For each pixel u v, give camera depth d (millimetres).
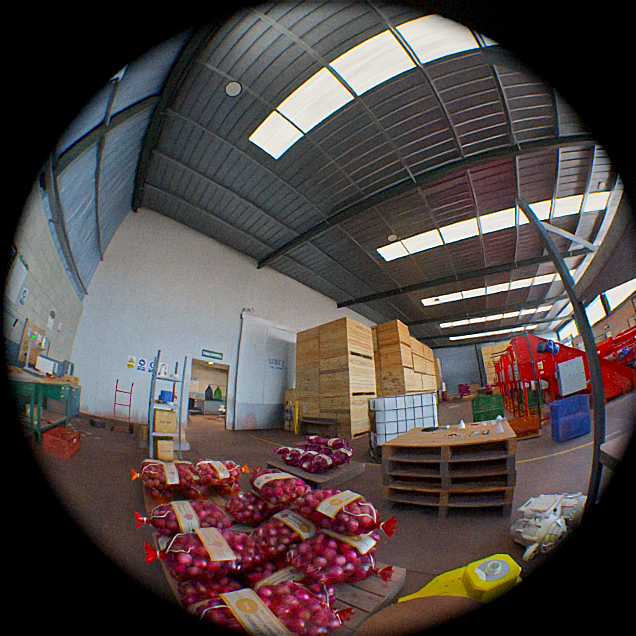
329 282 10493
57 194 839
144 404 4155
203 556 371
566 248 4713
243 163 4228
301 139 3659
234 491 1410
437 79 1812
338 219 5775
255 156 4067
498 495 948
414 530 1001
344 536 625
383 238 7024
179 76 1472
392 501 1488
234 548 500
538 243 5200
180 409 2255
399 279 9743
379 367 10123
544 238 342
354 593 397
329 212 6045
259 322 8024
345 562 462
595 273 170
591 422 1272
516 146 2409
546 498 508
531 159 2571
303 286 11002
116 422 3142
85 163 1139
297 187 5119
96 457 1204
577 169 1871
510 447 982
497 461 1163
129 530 498
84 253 2568
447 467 1251
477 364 19840
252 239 7482
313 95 2587
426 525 1028
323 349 6786
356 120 3119
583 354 2110
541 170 2675
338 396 5936
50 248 1143
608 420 924
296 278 10478
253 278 8552
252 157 4073
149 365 4604
